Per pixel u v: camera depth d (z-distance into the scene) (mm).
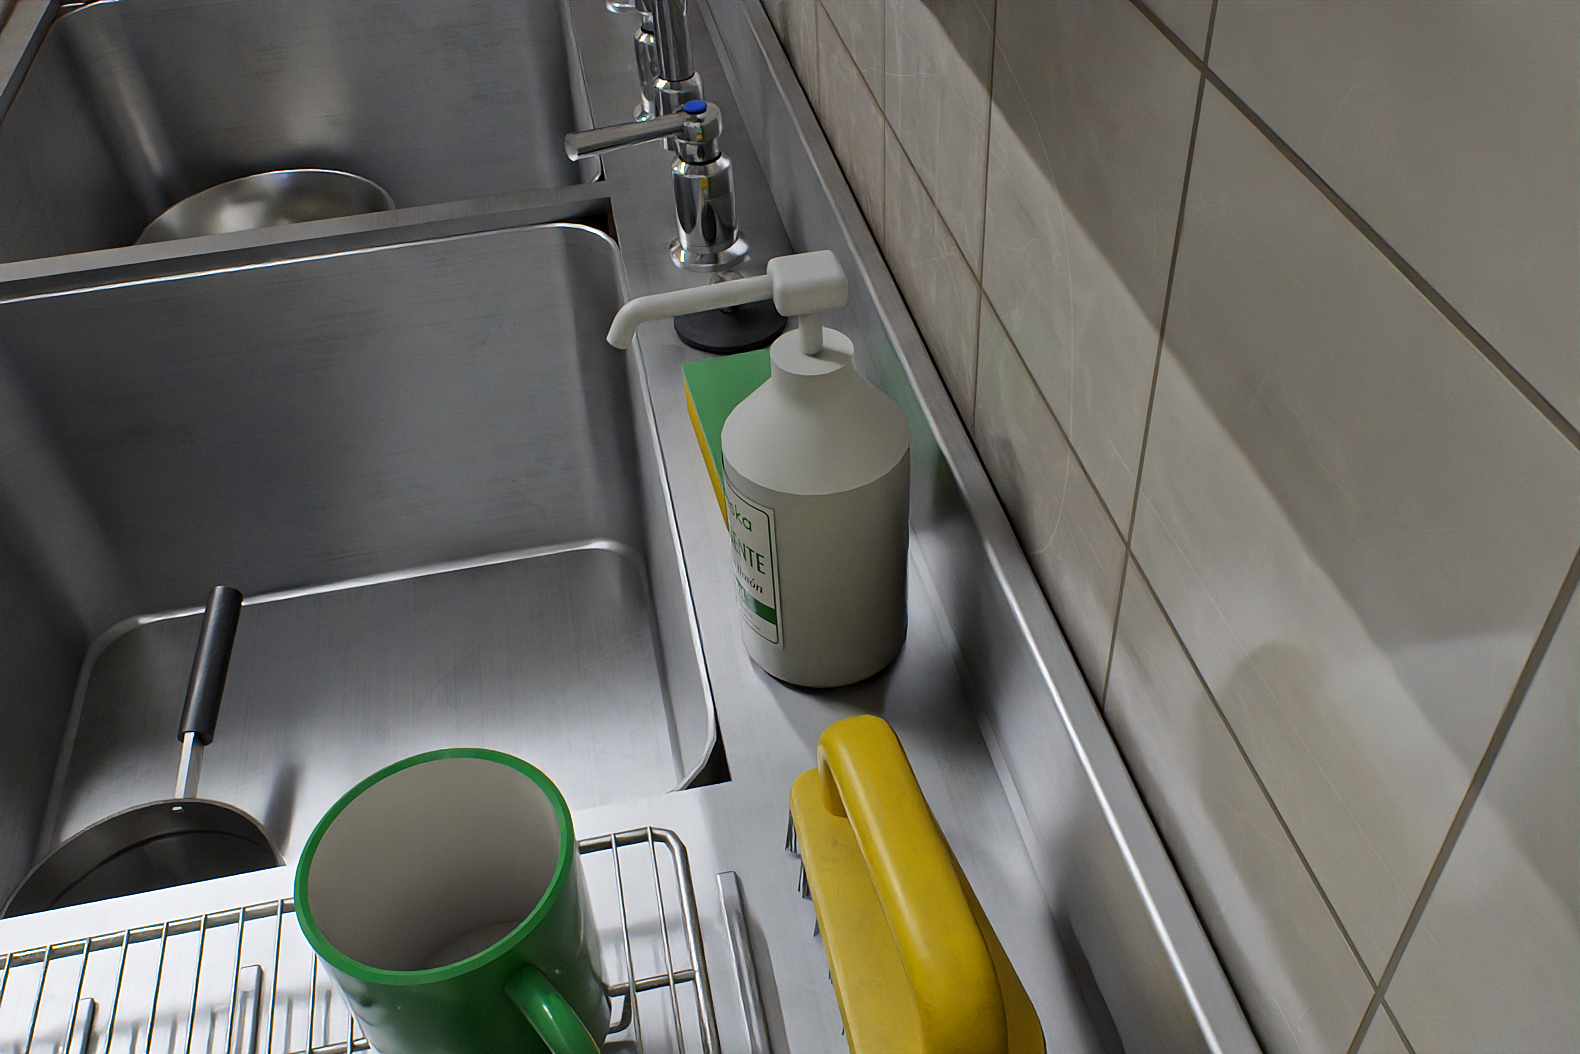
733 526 568
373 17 1340
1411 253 250
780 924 522
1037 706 488
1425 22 235
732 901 527
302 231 926
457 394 1010
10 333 915
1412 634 270
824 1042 486
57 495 993
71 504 1003
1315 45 269
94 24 1289
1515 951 254
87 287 936
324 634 1057
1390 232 255
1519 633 237
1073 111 402
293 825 926
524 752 963
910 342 625
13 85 1140
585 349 1002
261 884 546
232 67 1344
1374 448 273
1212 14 309
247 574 1074
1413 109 242
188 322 935
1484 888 261
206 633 902
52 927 536
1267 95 291
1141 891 412
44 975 485
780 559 555
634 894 535
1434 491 255
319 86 1371
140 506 1017
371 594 1087
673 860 511
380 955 447
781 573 560
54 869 812
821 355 526
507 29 1372
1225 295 326
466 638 1046
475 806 440
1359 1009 319
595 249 941
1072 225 419
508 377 1010
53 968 523
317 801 940
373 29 1347
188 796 846
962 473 556
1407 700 276
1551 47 206
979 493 546
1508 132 219
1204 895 404
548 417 1038
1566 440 217
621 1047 489
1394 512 269
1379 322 264
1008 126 463
